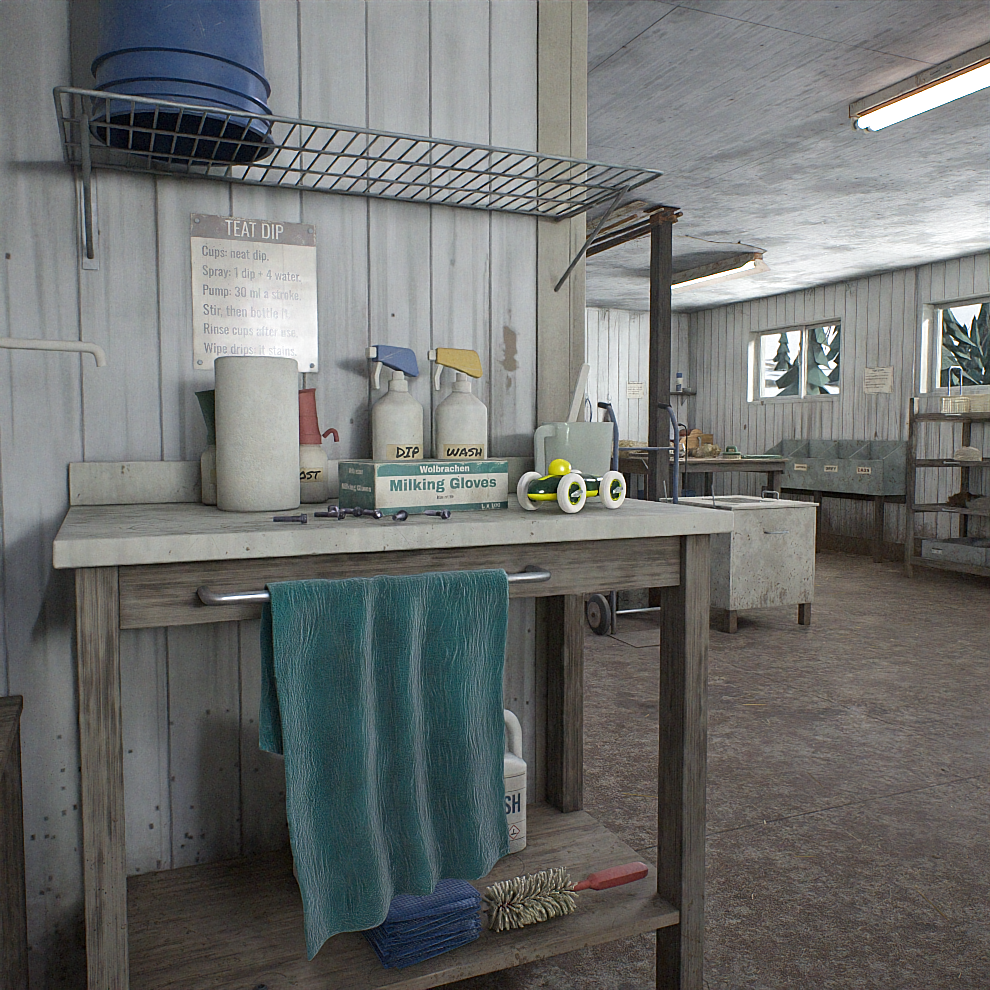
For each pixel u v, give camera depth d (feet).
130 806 4.989
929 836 7.284
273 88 5.062
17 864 4.375
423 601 3.702
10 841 4.357
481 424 5.208
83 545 3.256
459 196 5.543
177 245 4.912
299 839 3.510
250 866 5.042
